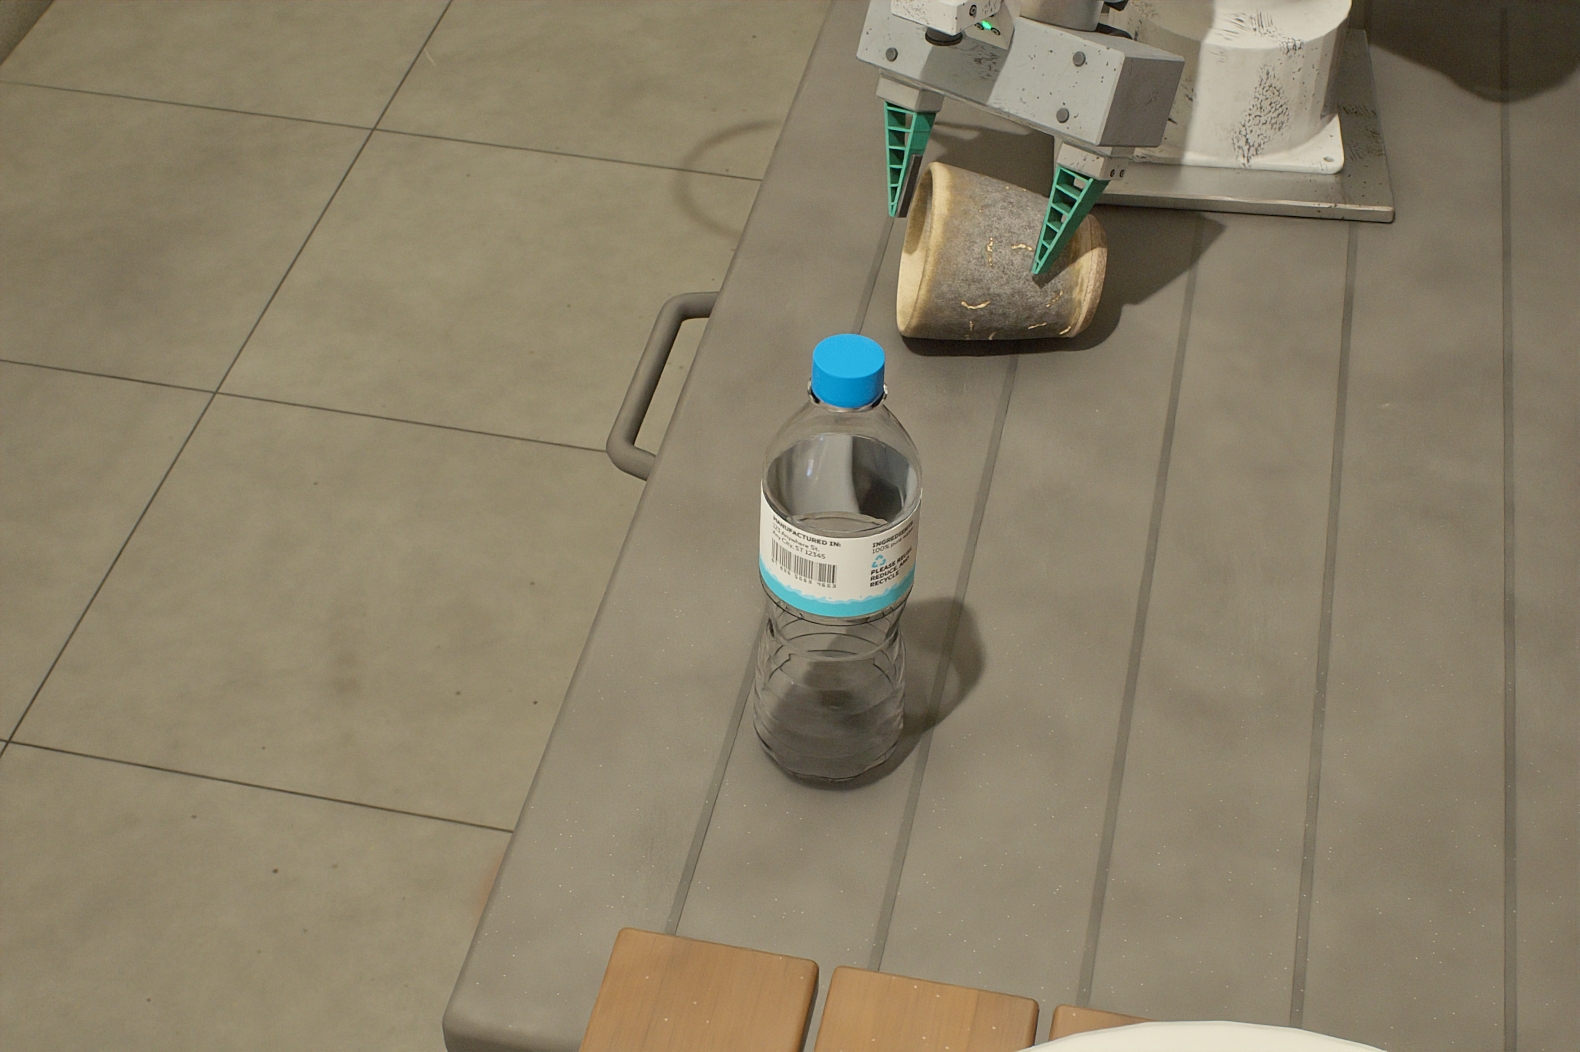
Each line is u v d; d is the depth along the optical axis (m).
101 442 1.978
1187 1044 0.678
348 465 1.961
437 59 2.401
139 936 1.616
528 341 2.080
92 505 1.923
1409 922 0.942
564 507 1.928
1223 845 0.969
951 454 1.138
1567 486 1.128
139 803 1.700
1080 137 1.087
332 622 1.832
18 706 1.765
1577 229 1.276
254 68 2.385
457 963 1.604
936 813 0.979
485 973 0.918
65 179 2.245
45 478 1.945
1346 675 1.038
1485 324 1.215
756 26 2.453
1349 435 1.152
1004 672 1.036
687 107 2.344
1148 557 1.088
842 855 0.962
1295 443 1.147
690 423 1.151
